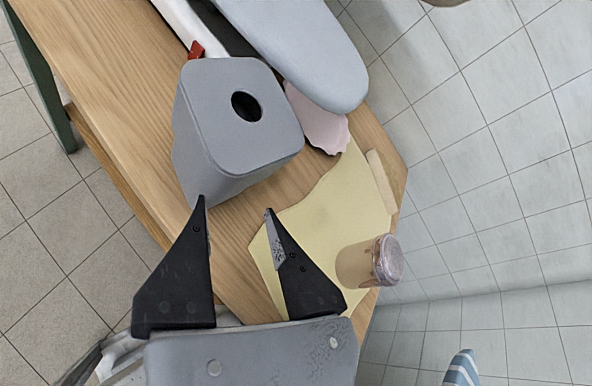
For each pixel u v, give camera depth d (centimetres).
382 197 49.7
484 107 46.5
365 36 53.8
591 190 39.8
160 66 27.7
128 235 82.9
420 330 84.0
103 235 76.9
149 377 6.7
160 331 8.5
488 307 68.2
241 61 19.7
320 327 11.7
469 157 54.6
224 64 18.4
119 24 25.5
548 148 41.9
